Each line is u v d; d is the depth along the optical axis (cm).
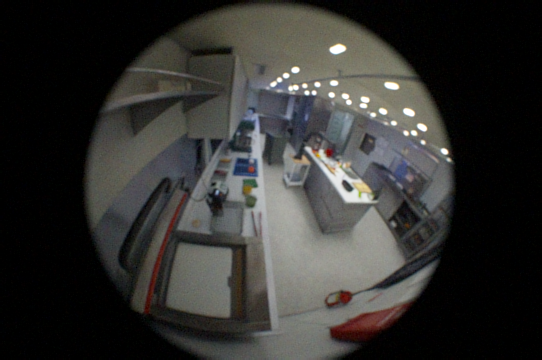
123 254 8.0
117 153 24.4
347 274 148.6
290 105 588.2
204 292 37.5
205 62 51.9
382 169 284.0
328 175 199.9
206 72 56.7
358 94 116.3
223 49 51.8
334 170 220.0
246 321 31.9
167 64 33.6
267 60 75.1
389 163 283.3
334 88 139.6
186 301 31.9
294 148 484.4
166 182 20.0
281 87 305.9
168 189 22.5
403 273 51.5
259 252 54.8
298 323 56.2
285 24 23.9
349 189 167.1
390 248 184.8
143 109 26.3
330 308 86.1
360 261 166.0
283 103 579.5
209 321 26.9
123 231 27.2
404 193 200.5
